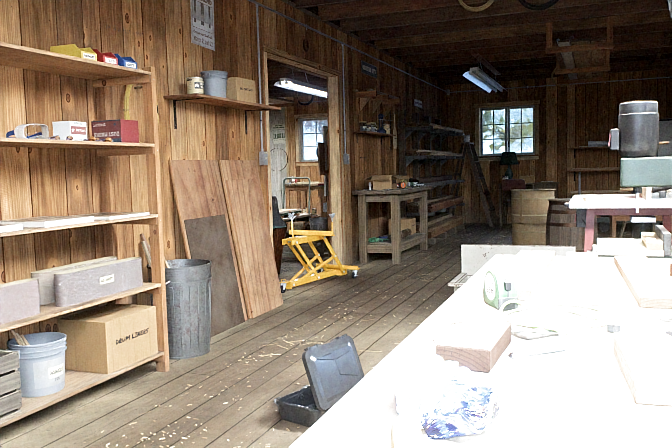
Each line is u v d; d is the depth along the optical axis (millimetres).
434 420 624
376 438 639
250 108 5096
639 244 2499
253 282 5004
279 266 6926
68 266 3333
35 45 3292
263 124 5551
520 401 728
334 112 7194
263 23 5543
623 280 1445
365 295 5684
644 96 11204
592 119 11536
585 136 11604
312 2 6063
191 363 3805
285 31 5935
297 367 3673
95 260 3523
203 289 3935
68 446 2690
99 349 3247
